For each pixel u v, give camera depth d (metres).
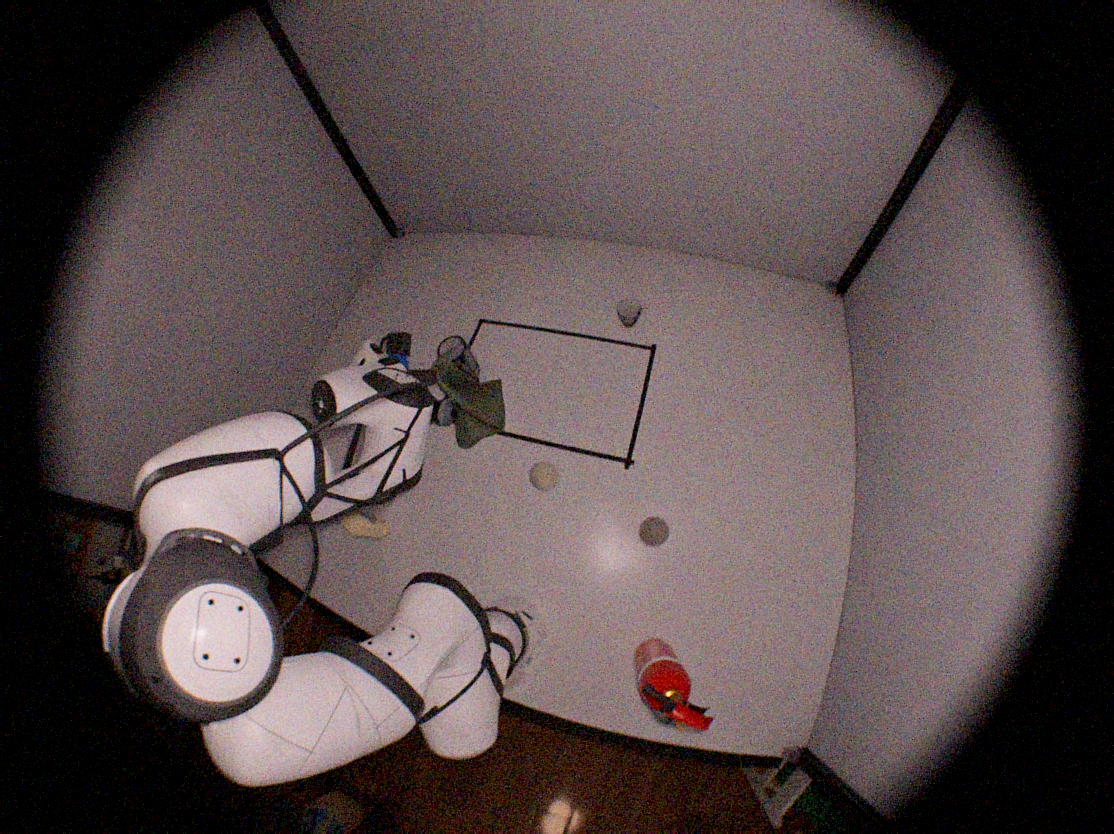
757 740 0.523
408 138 0.851
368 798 1.074
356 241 1.108
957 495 0.372
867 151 0.518
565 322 0.981
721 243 0.945
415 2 0.469
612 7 0.446
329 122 0.782
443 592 0.402
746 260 0.967
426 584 0.410
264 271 0.800
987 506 0.306
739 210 0.820
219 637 0.123
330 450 0.935
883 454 0.611
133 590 0.109
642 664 0.526
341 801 1.008
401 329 1.065
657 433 0.826
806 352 0.848
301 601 0.289
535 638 0.616
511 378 0.936
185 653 0.105
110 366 0.443
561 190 0.944
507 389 0.925
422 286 1.127
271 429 0.260
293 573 0.805
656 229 0.982
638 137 0.724
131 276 0.447
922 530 0.436
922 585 0.395
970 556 0.314
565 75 0.614
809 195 0.690
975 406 0.362
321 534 0.840
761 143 0.625
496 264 1.112
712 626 0.645
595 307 0.988
